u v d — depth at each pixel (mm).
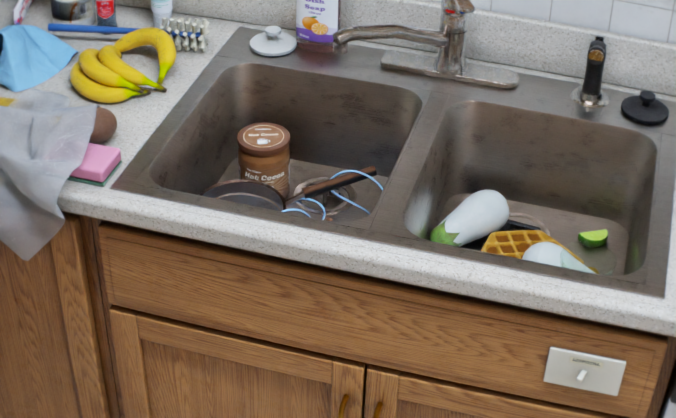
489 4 2004
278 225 1653
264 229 1645
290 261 1686
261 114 2085
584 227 1973
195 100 1924
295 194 2033
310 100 2039
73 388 2015
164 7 2097
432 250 1608
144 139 1829
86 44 2089
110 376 1980
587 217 1991
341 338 1725
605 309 1529
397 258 1598
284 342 1768
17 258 1855
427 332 1667
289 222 1654
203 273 1731
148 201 1693
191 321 1803
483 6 2009
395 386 1754
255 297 1728
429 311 1642
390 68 2020
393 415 1794
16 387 2070
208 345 1824
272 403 1873
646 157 1878
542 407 1692
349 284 1658
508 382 1679
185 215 1667
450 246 1617
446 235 1872
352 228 1646
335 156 2088
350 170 1903
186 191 1922
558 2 1960
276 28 2065
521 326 1608
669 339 1571
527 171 1987
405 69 2012
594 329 1577
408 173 1761
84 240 1798
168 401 1952
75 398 2031
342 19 2095
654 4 1905
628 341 1569
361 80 1990
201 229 1660
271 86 2047
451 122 1943
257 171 1956
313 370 1786
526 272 1577
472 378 1695
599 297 1537
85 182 1724
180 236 1730
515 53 2031
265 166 1949
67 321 1897
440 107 1921
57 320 1916
